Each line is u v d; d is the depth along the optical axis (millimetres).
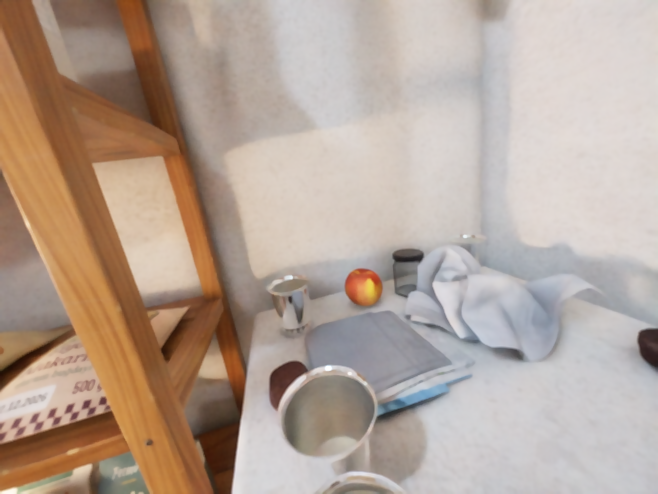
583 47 381
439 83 533
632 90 341
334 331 360
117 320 188
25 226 410
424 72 520
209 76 429
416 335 340
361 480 128
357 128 510
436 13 500
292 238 525
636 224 363
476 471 190
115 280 189
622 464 182
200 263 455
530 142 483
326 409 211
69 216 167
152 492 226
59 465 203
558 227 464
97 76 393
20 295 429
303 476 161
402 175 557
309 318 407
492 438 211
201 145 448
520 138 500
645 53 324
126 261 207
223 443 532
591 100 384
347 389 203
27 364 342
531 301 329
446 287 358
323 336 351
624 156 361
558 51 412
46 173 159
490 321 300
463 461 198
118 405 202
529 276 538
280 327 429
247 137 464
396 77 508
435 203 593
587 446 195
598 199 399
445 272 406
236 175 473
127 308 197
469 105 561
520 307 328
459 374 275
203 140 447
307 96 474
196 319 400
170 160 409
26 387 233
